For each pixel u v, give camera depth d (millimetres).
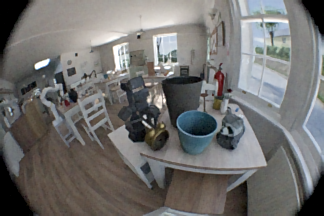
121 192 724
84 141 1394
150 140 416
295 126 241
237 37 651
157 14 2305
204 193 422
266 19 276
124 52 5131
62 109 1006
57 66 3364
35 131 968
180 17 2603
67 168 789
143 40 4370
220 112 719
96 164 1012
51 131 1473
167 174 963
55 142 1180
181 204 379
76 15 953
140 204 624
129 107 341
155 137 409
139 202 644
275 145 431
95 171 907
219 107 761
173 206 372
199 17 2455
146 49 4578
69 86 3624
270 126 511
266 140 544
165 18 2694
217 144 459
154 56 4631
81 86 3025
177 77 627
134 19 2453
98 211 431
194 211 323
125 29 3294
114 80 2756
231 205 468
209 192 420
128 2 1335
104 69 6072
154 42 4357
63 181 566
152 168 553
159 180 657
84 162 991
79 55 4035
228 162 348
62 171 700
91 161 1038
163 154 445
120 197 665
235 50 743
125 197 676
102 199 586
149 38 4239
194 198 404
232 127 347
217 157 388
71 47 2801
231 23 626
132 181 871
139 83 340
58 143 1184
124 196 685
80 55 4105
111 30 2942
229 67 914
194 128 511
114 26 2626
